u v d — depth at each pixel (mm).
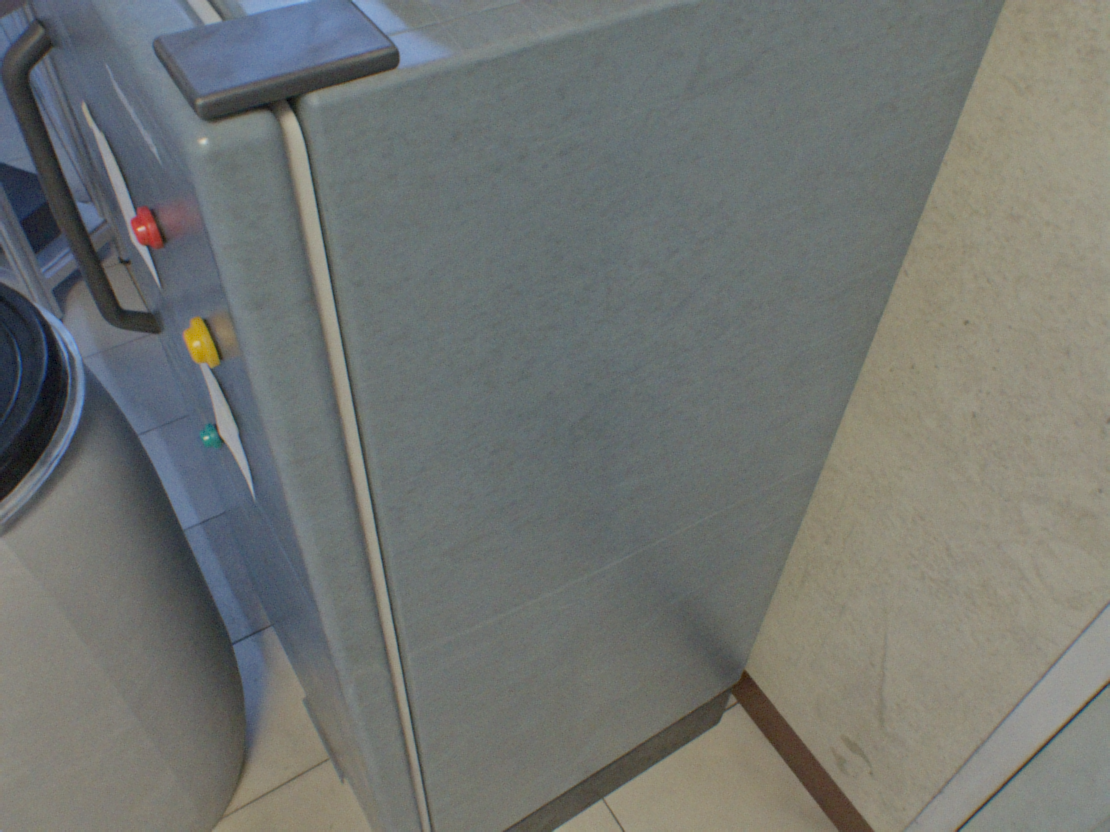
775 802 1703
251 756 1716
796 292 889
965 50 781
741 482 1106
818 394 1063
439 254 610
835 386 1074
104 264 2542
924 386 1085
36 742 1100
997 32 842
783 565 1382
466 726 1134
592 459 885
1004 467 1030
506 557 918
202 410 1087
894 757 1435
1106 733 1069
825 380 1049
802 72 687
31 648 1015
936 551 1176
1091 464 933
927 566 1201
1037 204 874
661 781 1718
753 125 696
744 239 786
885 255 936
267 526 933
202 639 1351
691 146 674
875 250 918
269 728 1750
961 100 827
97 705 1141
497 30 544
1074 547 990
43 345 1025
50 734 1106
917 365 1082
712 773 1731
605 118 611
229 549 1991
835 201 823
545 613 1048
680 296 789
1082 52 785
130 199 824
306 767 1707
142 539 1141
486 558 898
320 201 545
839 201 827
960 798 1318
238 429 802
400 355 652
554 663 1155
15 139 2886
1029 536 1037
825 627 1460
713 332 855
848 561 1342
